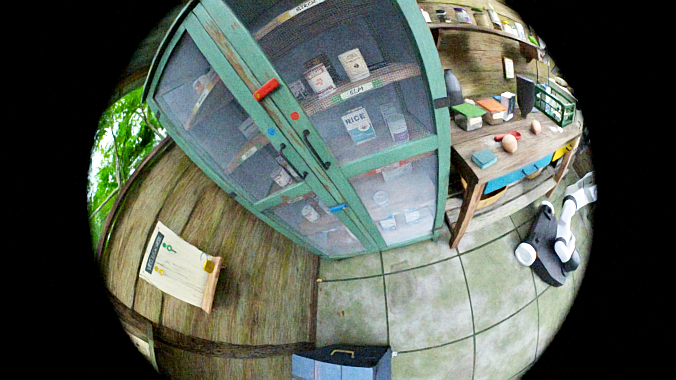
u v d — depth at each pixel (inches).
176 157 18.95
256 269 32.68
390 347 25.93
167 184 16.53
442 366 16.59
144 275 6.84
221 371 9.13
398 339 28.56
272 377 17.34
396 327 31.31
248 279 29.09
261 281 32.39
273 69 10.45
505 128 15.37
